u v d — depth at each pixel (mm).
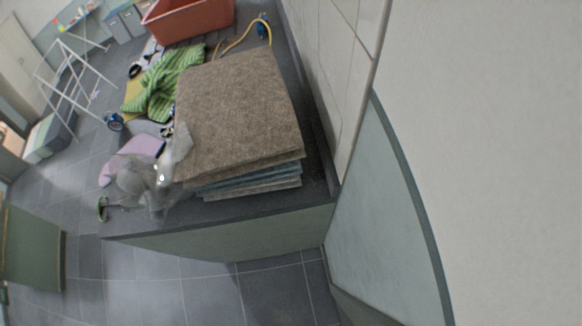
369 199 264
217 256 929
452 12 71
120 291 1150
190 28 691
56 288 963
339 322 1101
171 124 552
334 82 285
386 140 184
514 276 62
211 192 394
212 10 647
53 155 1720
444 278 121
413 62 116
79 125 1865
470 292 94
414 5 94
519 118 56
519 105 54
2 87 1100
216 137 326
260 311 1140
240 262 1262
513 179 64
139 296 1148
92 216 1389
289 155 348
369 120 213
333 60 263
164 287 1186
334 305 1144
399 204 182
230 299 1169
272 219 510
